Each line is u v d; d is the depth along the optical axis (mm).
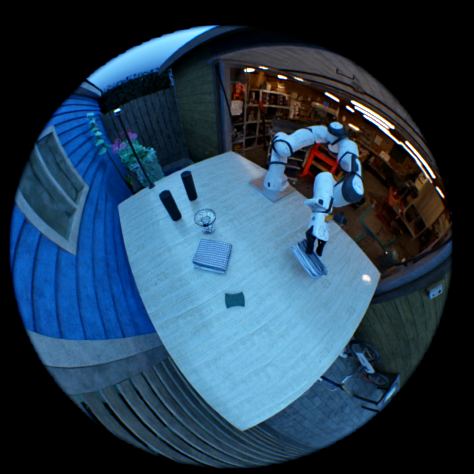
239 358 465
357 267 635
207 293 603
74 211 458
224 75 719
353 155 357
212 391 387
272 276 637
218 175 1034
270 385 394
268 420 691
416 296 315
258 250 705
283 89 1831
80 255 421
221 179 1005
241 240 735
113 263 695
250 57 432
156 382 392
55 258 243
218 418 435
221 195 911
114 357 301
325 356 432
